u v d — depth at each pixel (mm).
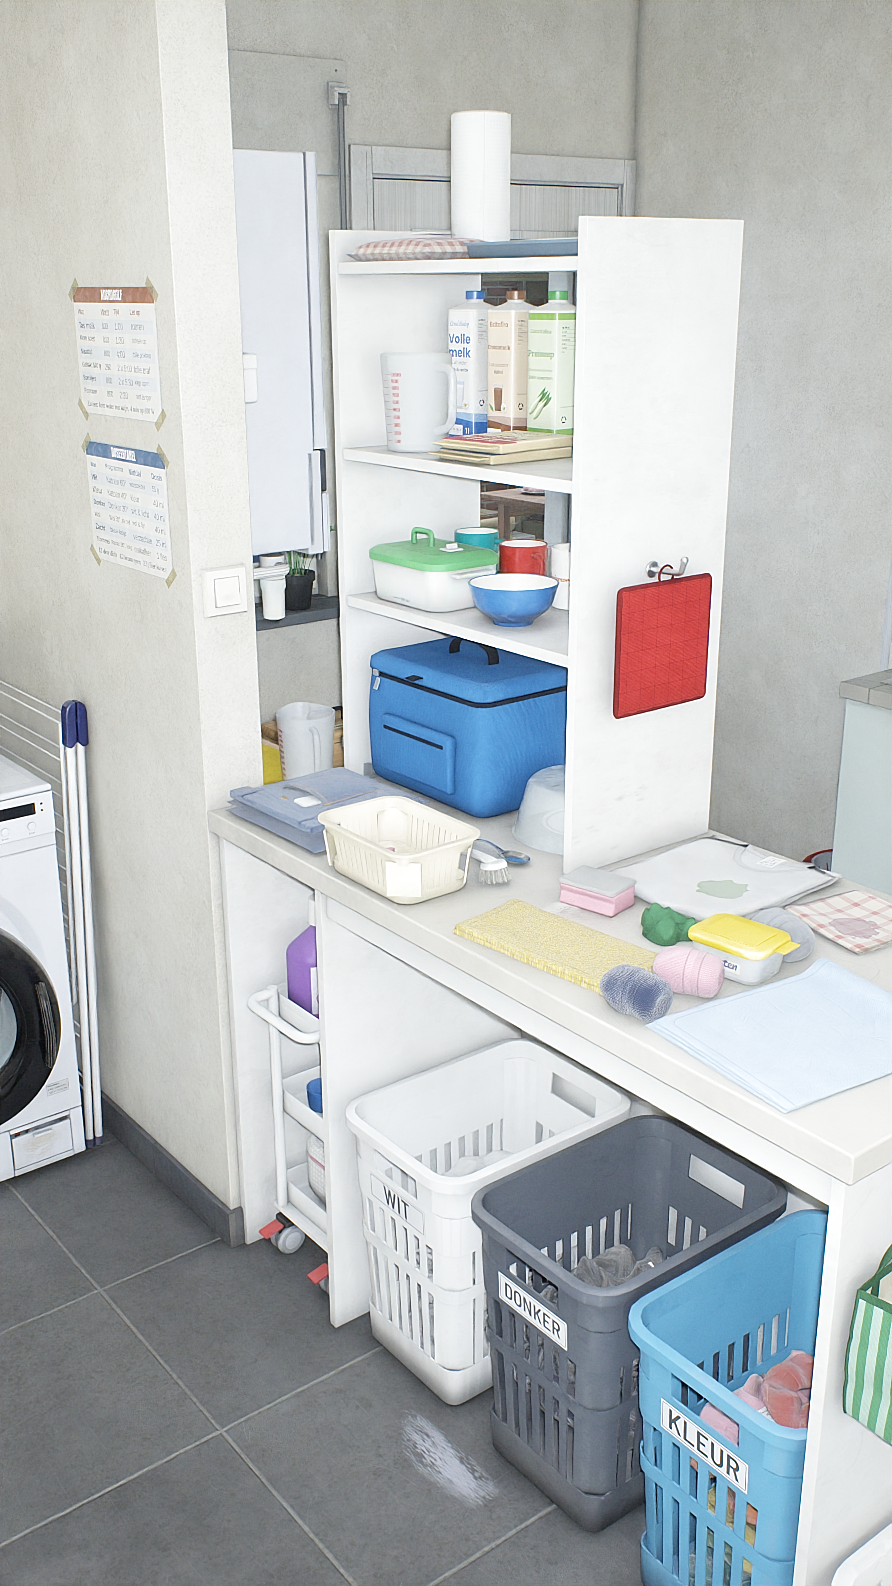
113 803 2884
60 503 2786
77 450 2678
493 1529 2206
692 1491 2156
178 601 2487
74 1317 2666
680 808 2386
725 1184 2373
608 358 2040
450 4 3810
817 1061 1717
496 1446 2346
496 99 3972
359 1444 2369
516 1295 2176
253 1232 2864
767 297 4041
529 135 4069
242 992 2695
